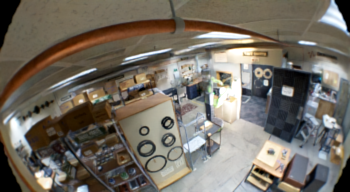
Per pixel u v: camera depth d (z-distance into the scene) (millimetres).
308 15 170
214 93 3988
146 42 936
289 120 1889
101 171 1173
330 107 1247
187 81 6048
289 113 1873
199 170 2259
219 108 3790
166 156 1901
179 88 6286
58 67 469
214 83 4209
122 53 1222
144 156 1530
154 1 249
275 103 2240
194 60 6621
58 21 124
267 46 3594
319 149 996
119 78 4543
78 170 1038
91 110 1163
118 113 1500
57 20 118
